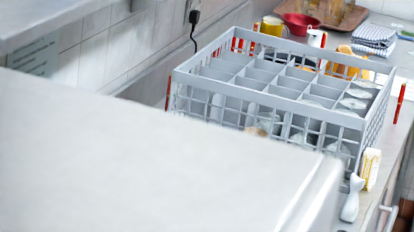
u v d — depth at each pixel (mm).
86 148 891
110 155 886
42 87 1011
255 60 2713
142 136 939
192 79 2353
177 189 846
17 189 793
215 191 856
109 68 2313
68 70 2084
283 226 830
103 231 754
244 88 2328
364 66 2744
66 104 980
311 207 861
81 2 1327
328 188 911
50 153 867
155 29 2562
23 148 867
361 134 2404
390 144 2715
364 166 2363
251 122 2430
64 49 2036
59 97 994
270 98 2318
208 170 894
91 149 891
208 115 2494
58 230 744
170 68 2722
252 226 807
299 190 890
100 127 941
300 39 3535
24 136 891
